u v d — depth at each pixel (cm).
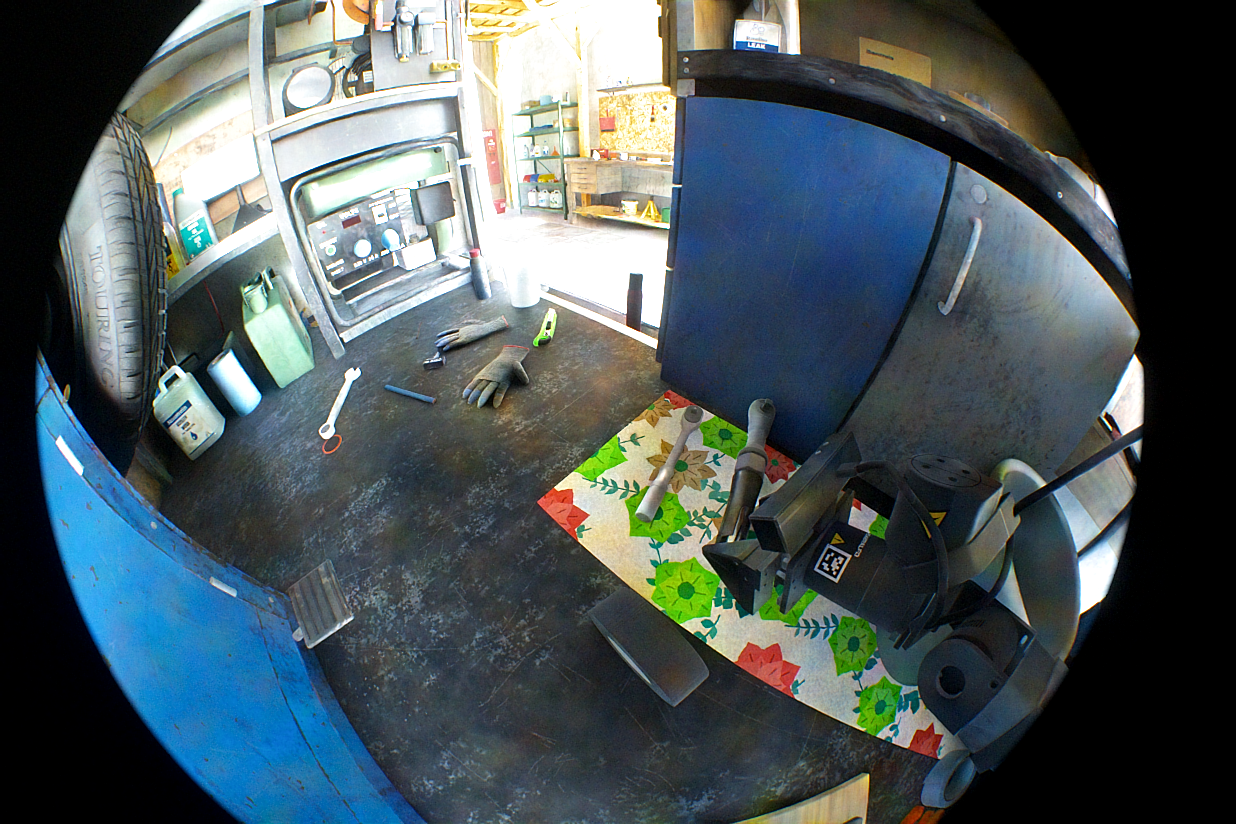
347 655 27.0
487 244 103.7
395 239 82.9
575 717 25.0
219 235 59.9
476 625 33.6
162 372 49.0
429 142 72.2
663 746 21.5
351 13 35.7
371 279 102.8
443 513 46.1
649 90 262.3
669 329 59.6
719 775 17.1
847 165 23.5
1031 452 14.5
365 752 15.3
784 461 50.9
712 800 14.3
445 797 14.3
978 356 20.3
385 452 55.1
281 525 40.5
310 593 25.7
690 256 47.9
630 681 28.4
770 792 13.2
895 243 24.3
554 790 17.2
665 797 15.8
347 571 36.8
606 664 30.2
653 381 68.4
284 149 41.1
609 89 274.3
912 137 19.7
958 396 24.5
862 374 35.9
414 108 60.9
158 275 13.0
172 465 44.8
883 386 33.9
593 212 370.9
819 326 38.1
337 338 78.8
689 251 47.5
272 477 48.3
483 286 98.5
